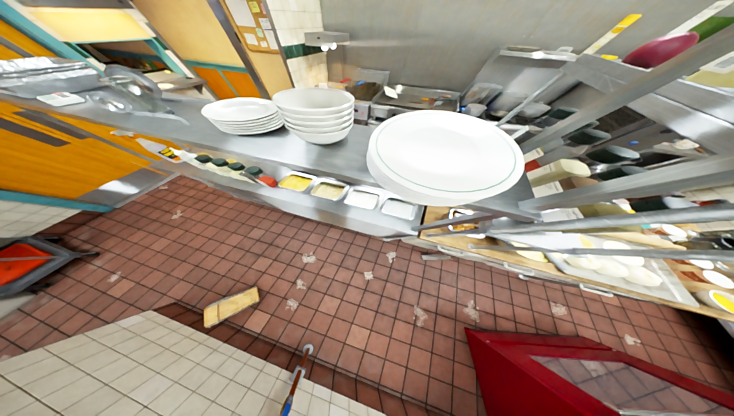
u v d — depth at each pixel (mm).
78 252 1192
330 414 690
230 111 348
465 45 1360
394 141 282
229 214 1596
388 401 829
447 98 1770
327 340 1013
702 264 600
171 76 1566
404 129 314
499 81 1492
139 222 1501
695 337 1094
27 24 907
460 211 672
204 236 1435
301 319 1076
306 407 690
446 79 1640
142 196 1702
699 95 185
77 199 1394
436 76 1639
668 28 1024
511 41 1265
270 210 1647
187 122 370
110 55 2648
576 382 669
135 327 834
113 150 1439
